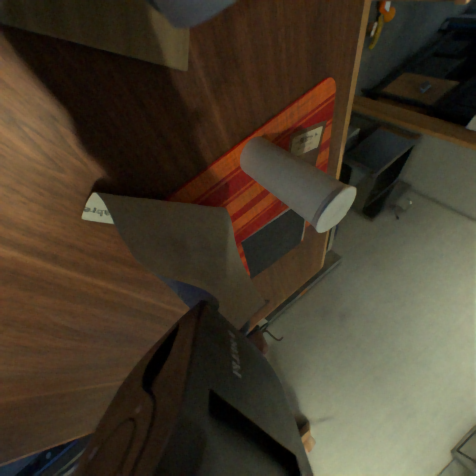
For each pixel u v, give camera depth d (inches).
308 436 40.66
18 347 9.78
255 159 9.38
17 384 11.28
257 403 3.81
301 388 49.85
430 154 54.84
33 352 10.50
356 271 58.79
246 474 2.74
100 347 13.52
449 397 42.46
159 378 3.42
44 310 9.32
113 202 6.88
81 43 4.93
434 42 74.99
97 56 5.40
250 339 46.27
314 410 47.32
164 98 6.85
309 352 52.82
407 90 62.48
